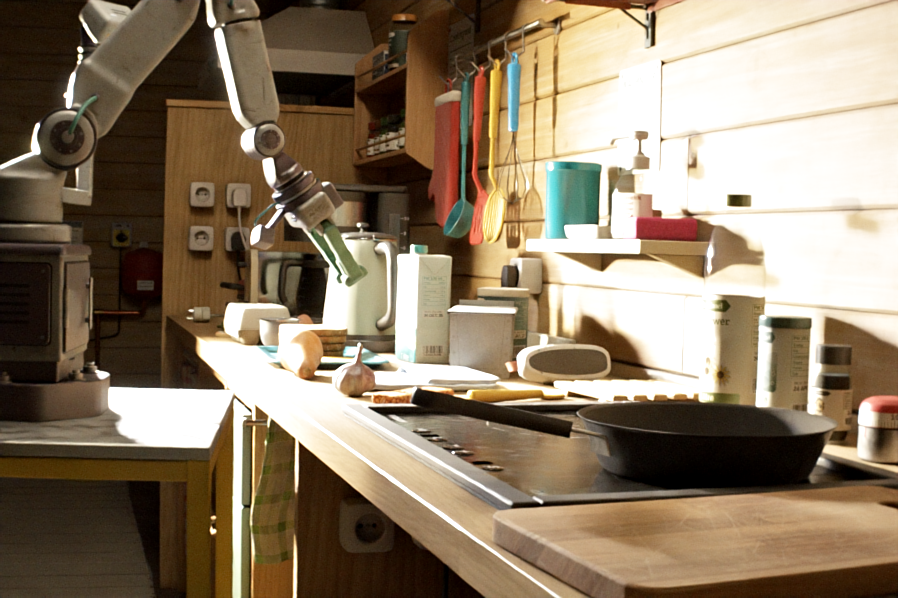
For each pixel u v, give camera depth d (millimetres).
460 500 980
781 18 1559
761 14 1606
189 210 3451
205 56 5541
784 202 1554
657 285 1894
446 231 2614
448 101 2668
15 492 4712
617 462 1065
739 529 797
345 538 1633
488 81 2668
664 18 1877
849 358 1305
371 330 2353
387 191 2741
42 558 3737
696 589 660
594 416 1165
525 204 2445
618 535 777
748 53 1638
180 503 3431
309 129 3535
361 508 1634
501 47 2589
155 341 5530
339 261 1731
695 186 1781
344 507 1644
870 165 1379
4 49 5295
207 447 1367
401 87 3301
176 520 3472
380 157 3160
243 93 1672
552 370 1845
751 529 797
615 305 2038
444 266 2156
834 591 693
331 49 3603
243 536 2089
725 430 1205
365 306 2354
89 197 2045
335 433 1318
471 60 2735
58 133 1567
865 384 1383
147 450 1360
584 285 2169
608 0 1889
